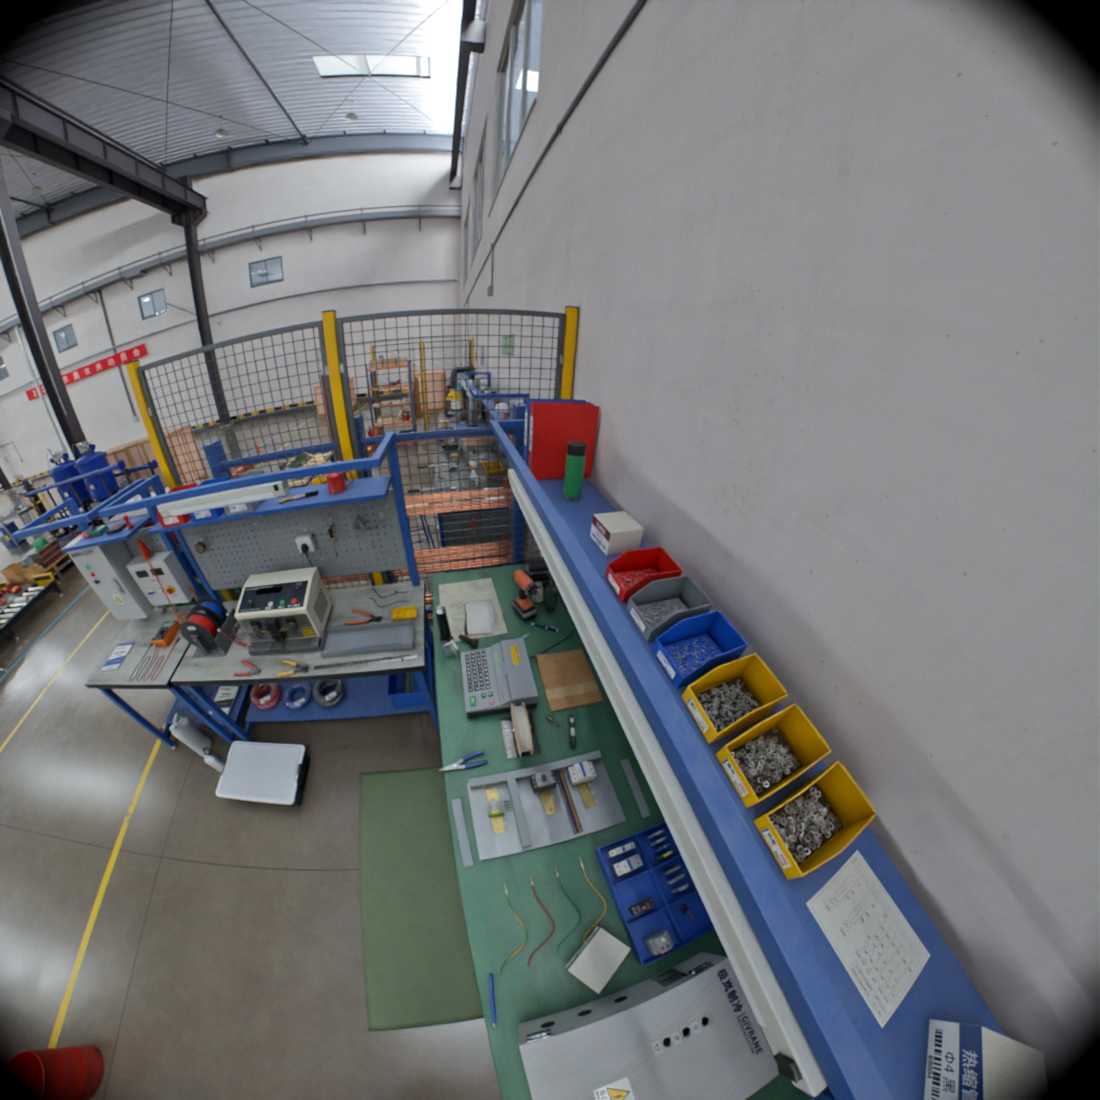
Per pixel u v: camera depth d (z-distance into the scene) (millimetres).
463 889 665
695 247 580
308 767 1513
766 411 543
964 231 134
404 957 825
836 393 391
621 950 505
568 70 736
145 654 1094
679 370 770
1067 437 110
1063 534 126
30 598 1632
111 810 861
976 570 226
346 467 997
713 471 727
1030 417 142
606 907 635
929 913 180
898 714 322
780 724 475
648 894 655
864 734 375
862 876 248
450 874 1180
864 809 291
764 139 300
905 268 220
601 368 1191
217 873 882
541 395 2014
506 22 1236
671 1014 327
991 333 155
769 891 166
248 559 1399
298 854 1104
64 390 3174
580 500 1215
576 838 809
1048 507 139
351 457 1393
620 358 1043
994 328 150
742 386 586
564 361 1401
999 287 128
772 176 329
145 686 973
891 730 329
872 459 357
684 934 548
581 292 1223
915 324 239
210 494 868
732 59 240
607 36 455
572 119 865
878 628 369
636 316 894
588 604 503
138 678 978
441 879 1154
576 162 958
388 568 1681
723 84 291
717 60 264
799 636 528
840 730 423
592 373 1274
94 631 1840
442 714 1151
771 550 588
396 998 671
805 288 379
